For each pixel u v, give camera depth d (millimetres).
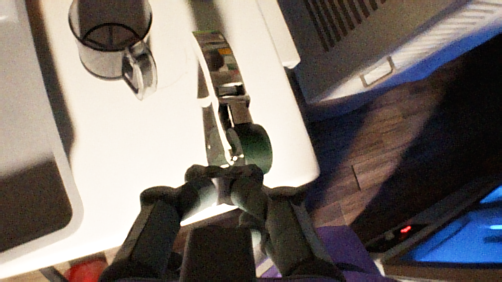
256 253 1035
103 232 351
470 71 2159
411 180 1669
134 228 120
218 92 343
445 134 1864
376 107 1705
